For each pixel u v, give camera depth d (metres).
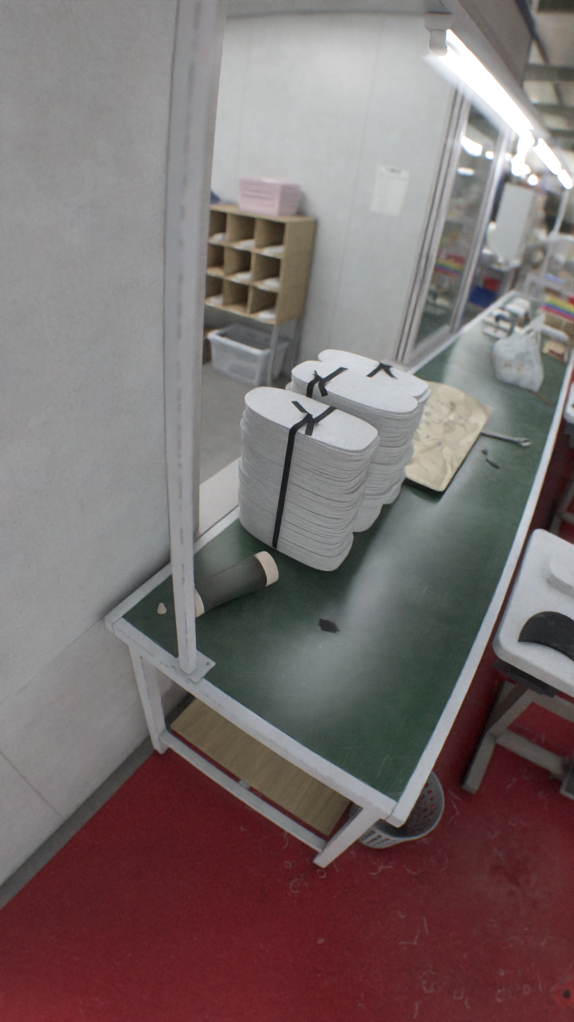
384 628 1.096
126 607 1.052
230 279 3.138
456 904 1.219
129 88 0.512
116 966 0.995
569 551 1.393
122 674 1.243
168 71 0.541
